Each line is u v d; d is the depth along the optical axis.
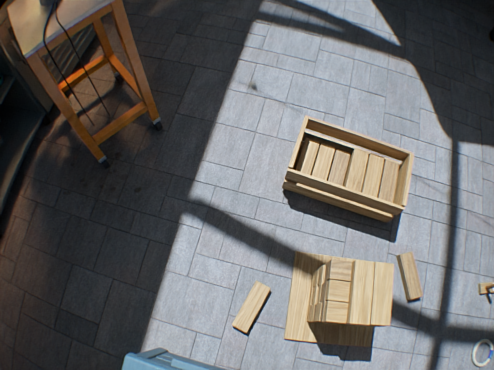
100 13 0.868
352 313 0.983
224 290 1.337
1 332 1.186
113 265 1.343
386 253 1.420
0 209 1.280
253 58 1.734
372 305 0.995
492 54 1.910
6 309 1.230
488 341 1.275
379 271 1.030
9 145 1.382
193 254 1.379
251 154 1.544
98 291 1.301
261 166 1.527
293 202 1.477
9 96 1.355
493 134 1.674
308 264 1.370
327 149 1.463
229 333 1.280
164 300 1.309
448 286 1.379
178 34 1.775
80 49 1.556
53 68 1.405
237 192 1.479
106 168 1.456
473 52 1.890
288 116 1.623
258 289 1.308
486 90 1.783
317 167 1.432
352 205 1.397
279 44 1.778
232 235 1.415
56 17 0.814
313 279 1.314
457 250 1.437
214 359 1.242
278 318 1.310
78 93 1.619
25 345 1.186
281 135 1.585
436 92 1.738
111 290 1.308
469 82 1.790
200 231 1.413
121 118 1.340
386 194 1.366
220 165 1.519
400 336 1.300
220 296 1.328
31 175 1.454
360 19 1.892
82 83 1.641
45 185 1.442
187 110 1.607
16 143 1.387
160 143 1.541
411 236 1.451
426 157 1.591
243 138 1.570
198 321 1.290
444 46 1.877
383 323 0.975
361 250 1.419
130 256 1.360
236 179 1.500
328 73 1.727
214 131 1.574
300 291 1.332
